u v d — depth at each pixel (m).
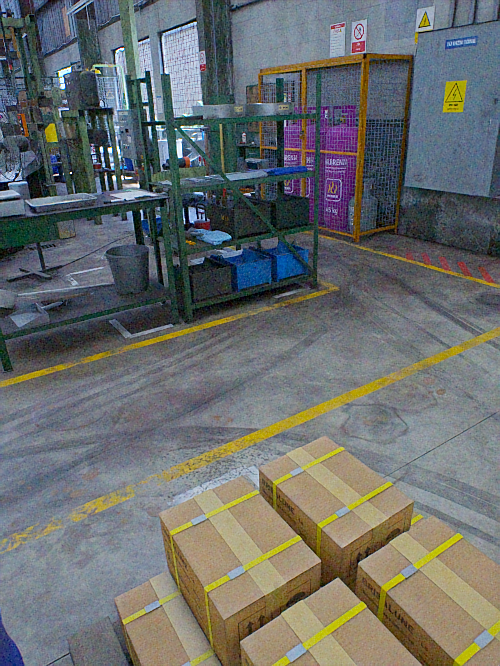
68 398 2.459
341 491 1.103
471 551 0.940
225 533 1.006
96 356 2.873
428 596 0.858
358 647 0.781
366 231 4.998
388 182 5.155
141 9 8.893
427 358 2.694
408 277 3.943
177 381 2.573
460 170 4.157
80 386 2.564
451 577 0.890
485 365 2.598
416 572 0.904
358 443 2.046
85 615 1.383
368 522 1.017
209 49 6.795
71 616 1.381
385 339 2.931
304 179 5.342
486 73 3.743
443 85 4.074
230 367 2.690
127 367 2.735
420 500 1.738
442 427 2.121
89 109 6.298
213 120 2.866
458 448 1.989
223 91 7.125
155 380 2.591
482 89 3.805
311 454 1.226
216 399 2.399
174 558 1.043
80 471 1.951
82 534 1.655
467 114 3.966
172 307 3.191
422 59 4.171
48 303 2.986
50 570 1.526
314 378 2.546
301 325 3.164
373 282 3.865
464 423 2.141
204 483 1.862
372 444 2.036
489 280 3.807
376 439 2.065
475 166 4.032
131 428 2.206
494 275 3.912
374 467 1.907
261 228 3.346
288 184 5.882
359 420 2.194
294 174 3.316
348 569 1.007
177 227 2.995
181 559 0.990
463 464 1.900
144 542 1.616
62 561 1.556
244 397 2.406
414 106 4.366
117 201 2.793
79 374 2.683
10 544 1.625
